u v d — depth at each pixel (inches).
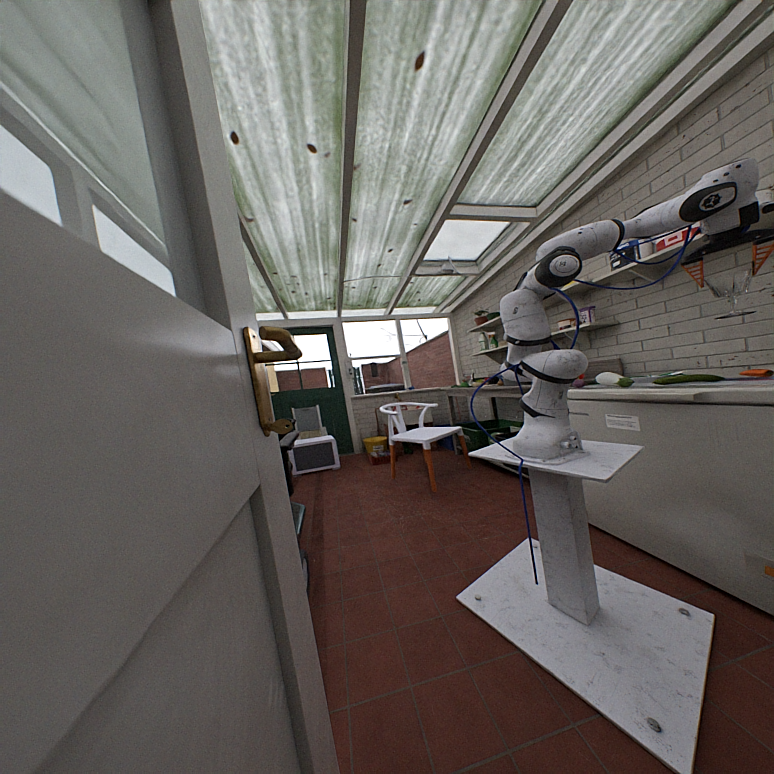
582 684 22.78
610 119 43.74
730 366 41.72
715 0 31.05
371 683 24.76
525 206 61.84
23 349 2.79
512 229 70.42
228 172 13.22
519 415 91.13
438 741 20.32
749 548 27.38
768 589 26.58
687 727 19.50
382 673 25.54
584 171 50.68
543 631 27.76
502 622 29.22
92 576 3.09
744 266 38.70
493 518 51.61
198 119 9.95
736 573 28.65
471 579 36.44
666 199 45.63
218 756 5.50
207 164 10.08
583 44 33.73
